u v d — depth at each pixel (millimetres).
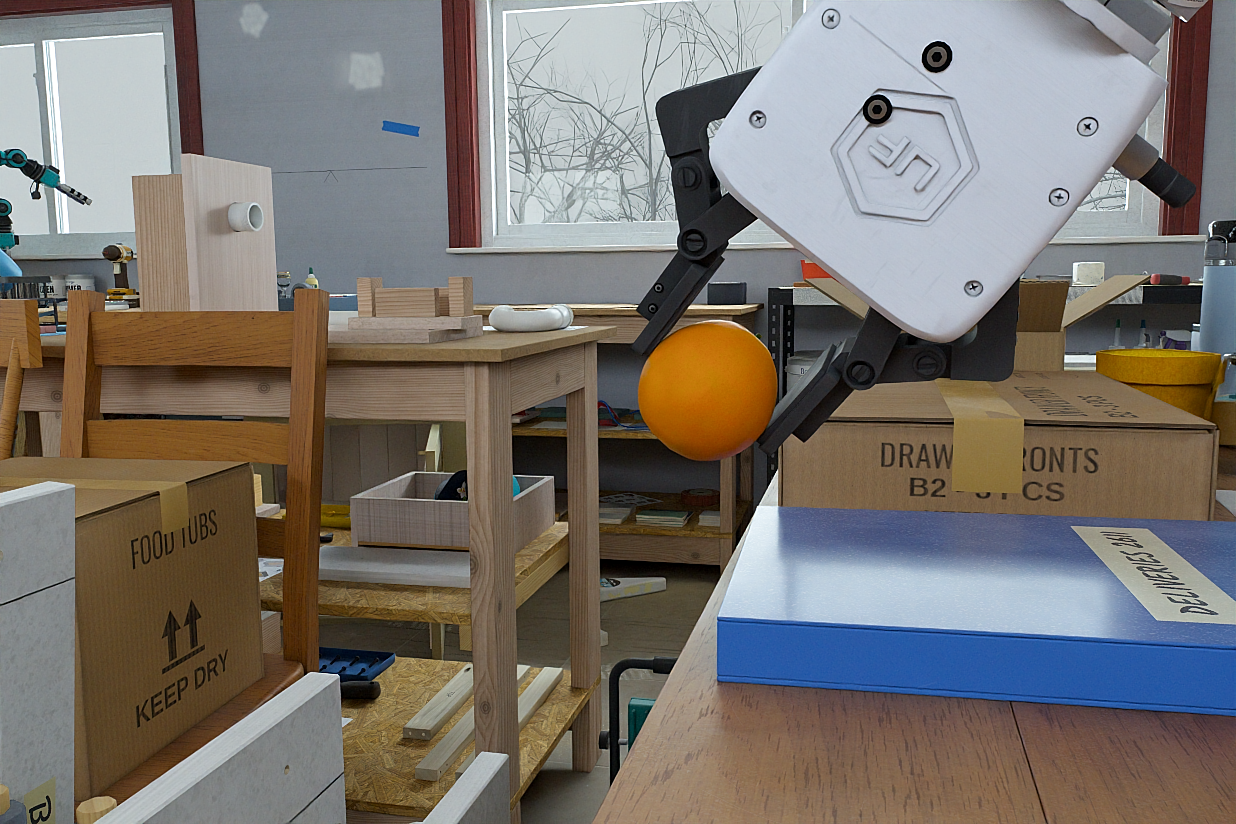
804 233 325
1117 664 468
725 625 501
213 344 1460
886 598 528
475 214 3944
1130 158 308
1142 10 352
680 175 349
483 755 650
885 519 698
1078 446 745
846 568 582
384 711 1929
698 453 364
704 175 348
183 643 1167
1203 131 3335
